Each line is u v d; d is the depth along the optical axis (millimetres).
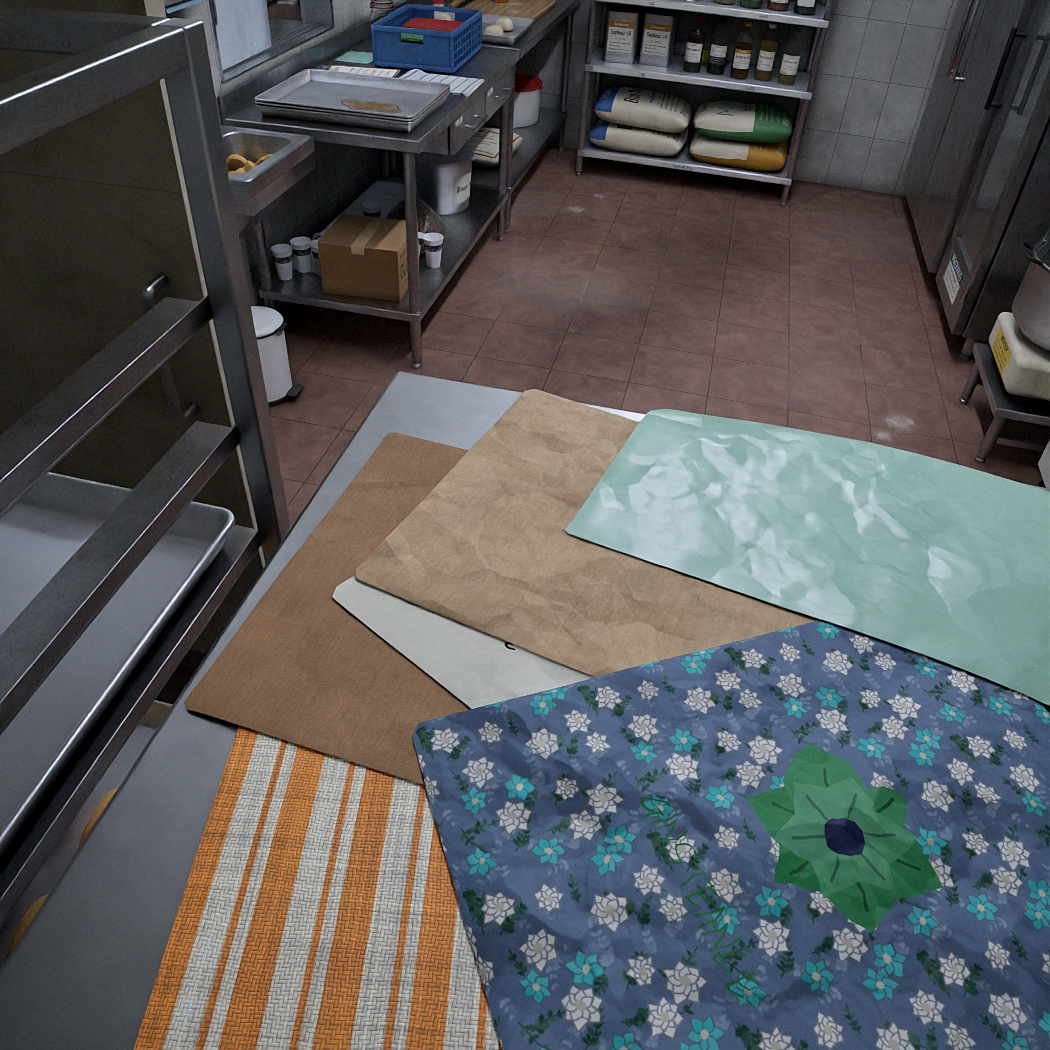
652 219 4413
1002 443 2886
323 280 3102
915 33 4368
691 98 4845
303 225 3441
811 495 590
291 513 2570
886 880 379
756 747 429
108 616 784
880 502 588
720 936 359
